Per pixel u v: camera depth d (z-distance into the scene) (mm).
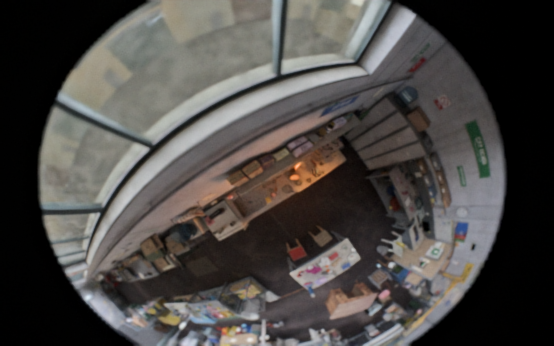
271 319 2284
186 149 432
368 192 2871
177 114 460
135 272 1647
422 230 1983
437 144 1090
